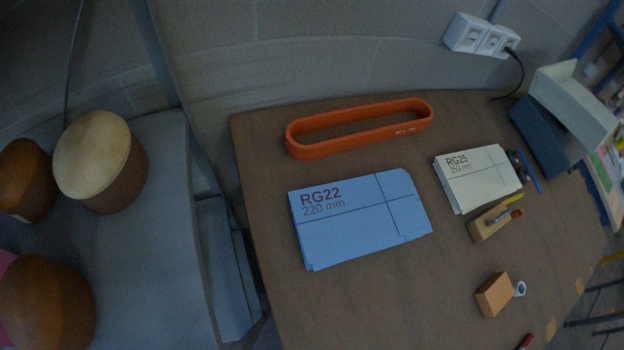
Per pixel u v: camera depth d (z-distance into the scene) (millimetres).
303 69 458
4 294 119
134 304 246
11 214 208
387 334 329
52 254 246
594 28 373
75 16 194
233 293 624
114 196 269
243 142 456
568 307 351
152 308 249
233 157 652
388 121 524
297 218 379
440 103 584
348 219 387
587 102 415
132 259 272
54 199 281
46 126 308
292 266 365
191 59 355
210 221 709
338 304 346
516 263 400
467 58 535
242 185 417
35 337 122
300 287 352
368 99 548
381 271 375
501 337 326
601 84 849
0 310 111
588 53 583
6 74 175
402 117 536
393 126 465
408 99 510
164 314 249
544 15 393
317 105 519
